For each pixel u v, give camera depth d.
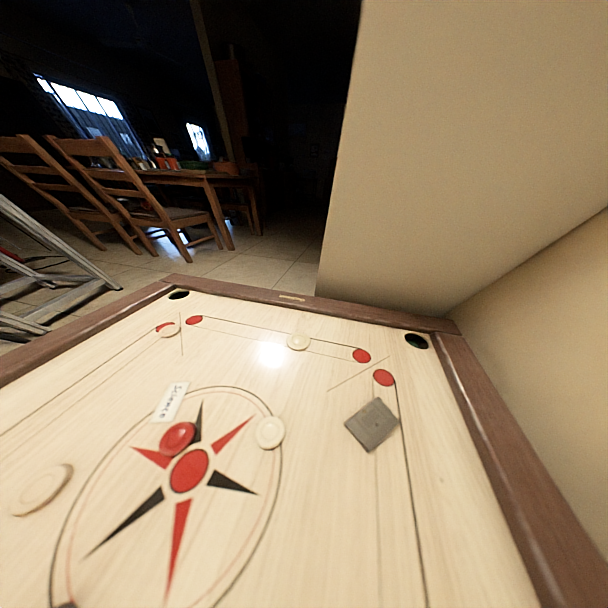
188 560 0.115
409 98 0.156
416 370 0.241
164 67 3.354
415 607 0.106
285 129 3.735
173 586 0.108
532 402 0.197
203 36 1.771
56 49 2.604
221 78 1.988
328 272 0.356
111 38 2.674
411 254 0.280
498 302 0.272
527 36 0.123
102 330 0.273
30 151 0.919
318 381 0.221
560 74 0.131
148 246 1.404
